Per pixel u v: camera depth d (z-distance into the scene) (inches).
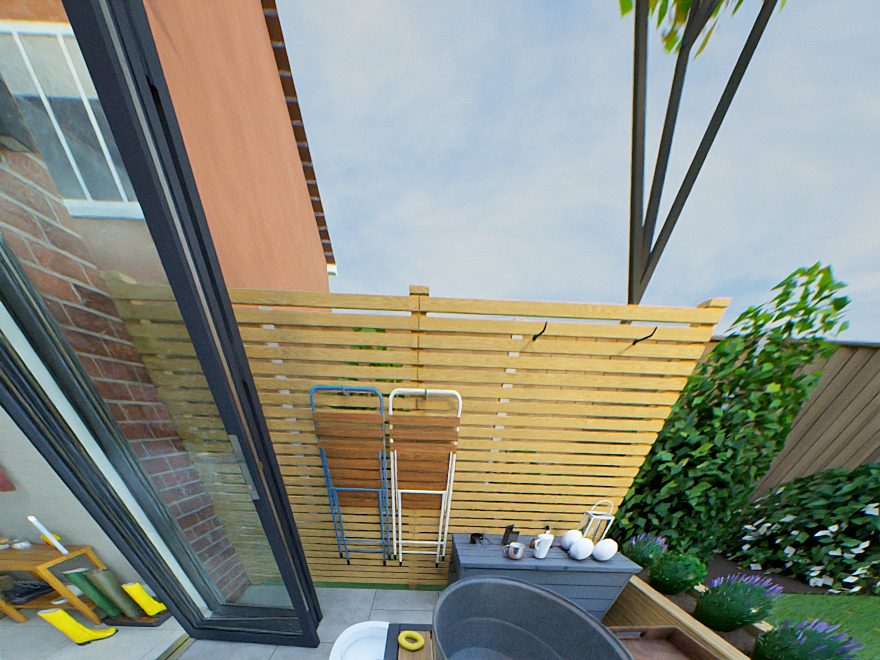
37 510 63.78
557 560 61.15
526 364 53.01
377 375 54.38
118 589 66.84
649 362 52.61
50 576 62.01
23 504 62.83
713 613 53.16
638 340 49.70
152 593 80.09
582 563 60.23
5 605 68.34
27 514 64.48
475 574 61.66
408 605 84.23
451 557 76.68
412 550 81.49
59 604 69.31
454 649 24.49
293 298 47.51
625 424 59.47
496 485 68.50
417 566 86.34
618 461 64.42
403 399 56.93
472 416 58.81
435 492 67.32
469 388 55.60
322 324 49.62
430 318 48.96
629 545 75.47
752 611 49.45
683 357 52.06
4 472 56.59
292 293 47.12
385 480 65.76
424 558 83.38
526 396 56.37
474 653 24.93
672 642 26.42
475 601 22.48
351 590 90.46
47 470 57.72
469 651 25.12
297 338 50.91
